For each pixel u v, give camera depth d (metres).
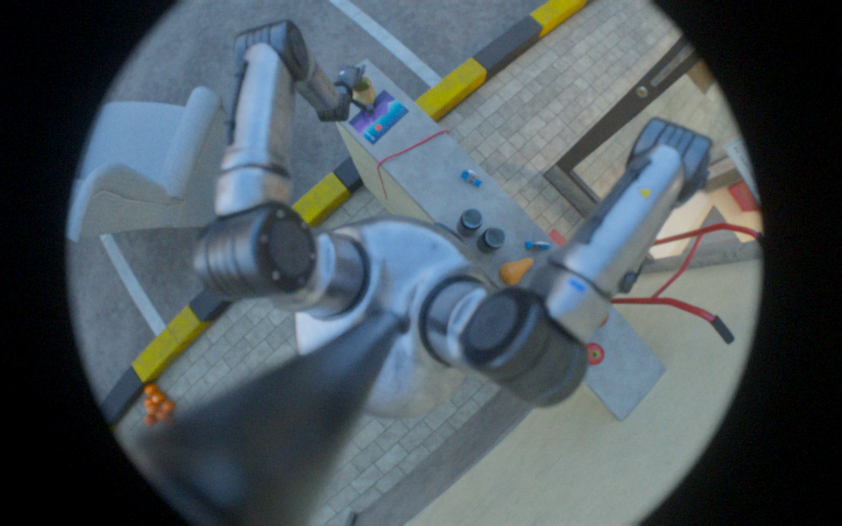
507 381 0.313
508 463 1.165
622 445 0.818
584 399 1.140
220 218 0.356
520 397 0.331
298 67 0.435
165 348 1.687
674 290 1.209
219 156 1.637
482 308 0.372
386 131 1.017
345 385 0.130
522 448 1.181
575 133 1.968
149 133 1.557
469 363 0.333
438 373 0.493
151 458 0.057
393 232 0.518
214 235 0.329
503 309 0.338
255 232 0.309
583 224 0.346
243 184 0.332
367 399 0.162
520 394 0.325
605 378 0.910
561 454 0.988
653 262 1.436
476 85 1.967
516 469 1.098
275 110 0.380
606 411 0.992
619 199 0.332
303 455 0.074
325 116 0.723
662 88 0.925
